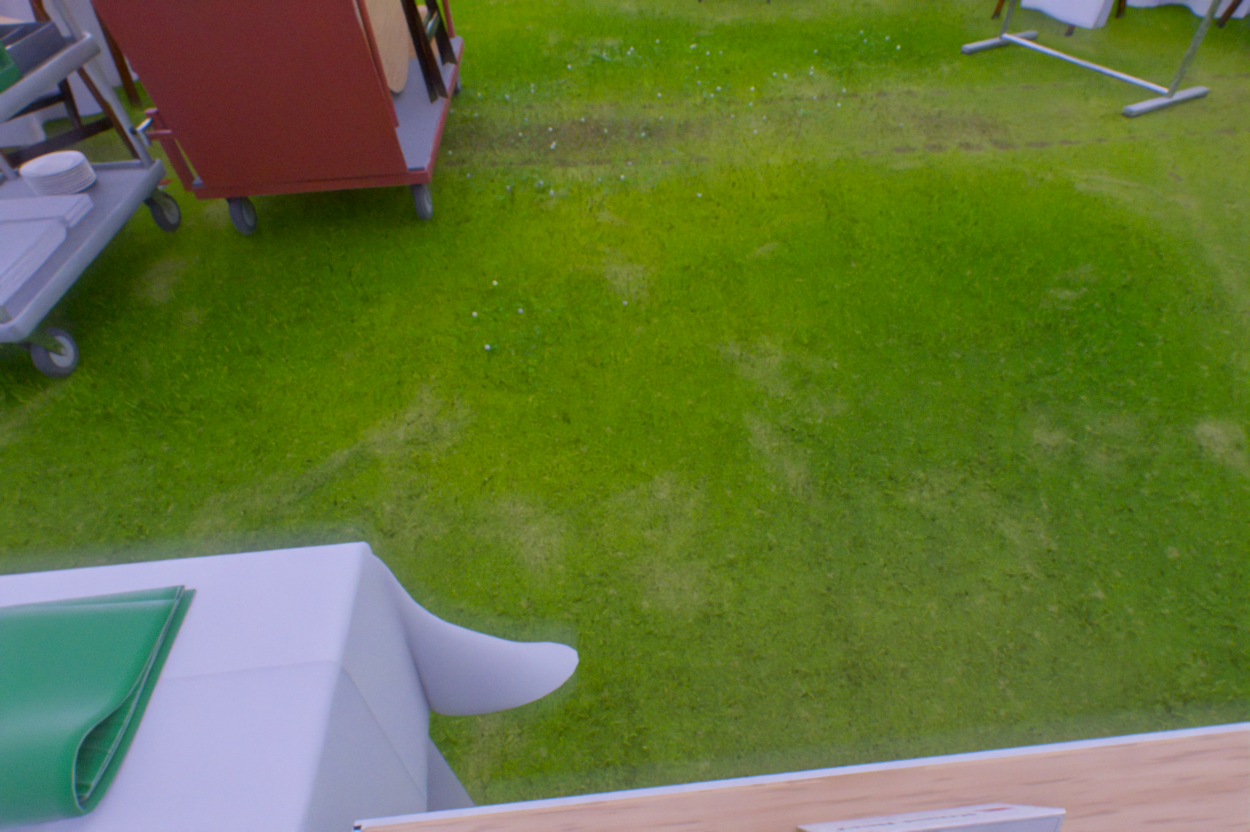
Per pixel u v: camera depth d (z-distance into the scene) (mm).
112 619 370
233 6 1602
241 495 1426
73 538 1363
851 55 3150
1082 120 2570
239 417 1592
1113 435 1458
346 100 1805
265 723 338
